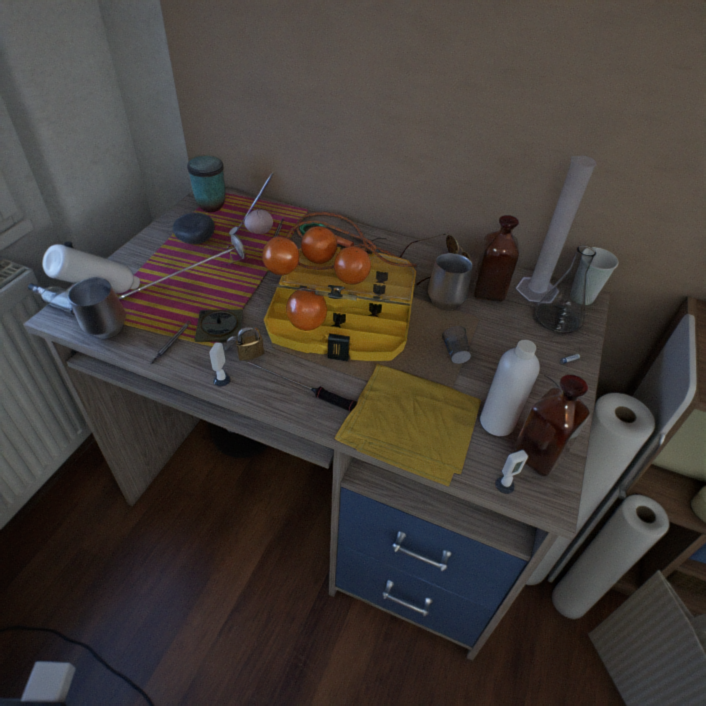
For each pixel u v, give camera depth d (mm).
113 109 1469
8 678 1337
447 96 1149
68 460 1764
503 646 1442
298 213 1436
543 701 1359
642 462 1101
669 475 1308
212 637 1423
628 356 1395
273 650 1409
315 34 1171
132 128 1539
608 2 942
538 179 1188
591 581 1340
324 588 1523
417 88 1162
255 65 1270
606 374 1459
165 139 1519
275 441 1084
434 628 1379
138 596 1484
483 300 1232
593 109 1058
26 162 1374
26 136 1318
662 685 1215
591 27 974
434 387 1033
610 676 1405
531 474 923
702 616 1065
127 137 1547
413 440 954
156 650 1396
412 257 1332
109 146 1496
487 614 1209
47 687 611
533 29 1010
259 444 1837
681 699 1164
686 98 989
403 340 1100
